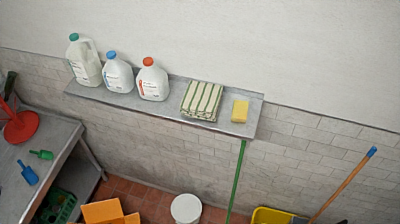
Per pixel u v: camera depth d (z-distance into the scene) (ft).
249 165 5.789
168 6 3.486
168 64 4.304
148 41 4.064
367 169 4.635
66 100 6.244
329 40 3.102
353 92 3.533
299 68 3.561
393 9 2.531
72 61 4.118
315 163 5.002
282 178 5.776
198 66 4.135
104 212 7.021
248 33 3.422
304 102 3.981
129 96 4.346
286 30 3.208
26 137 6.425
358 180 4.973
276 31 3.266
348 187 5.259
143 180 8.474
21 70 5.916
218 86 4.116
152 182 8.347
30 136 6.402
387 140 3.942
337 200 5.780
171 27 3.735
